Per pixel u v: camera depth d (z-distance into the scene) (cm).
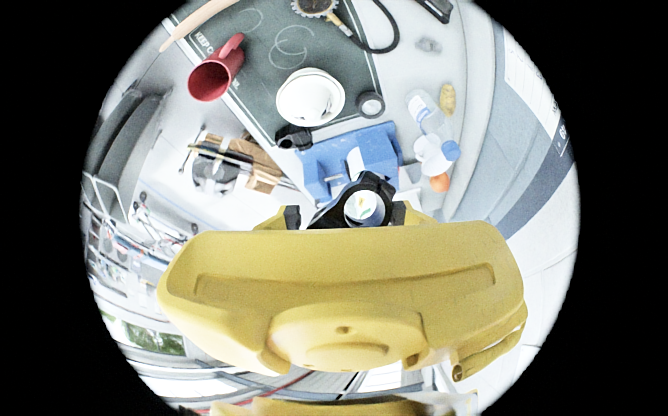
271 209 257.4
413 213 13.3
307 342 5.9
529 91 11.8
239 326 5.2
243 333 5.2
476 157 45.0
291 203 250.8
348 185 15.8
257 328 5.8
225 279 8.4
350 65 31.6
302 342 5.9
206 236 11.0
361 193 45.8
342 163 51.3
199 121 122.3
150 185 166.0
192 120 118.8
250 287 8.0
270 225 13.6
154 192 179.1
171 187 181.1
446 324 5.3
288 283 8.2
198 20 11.9
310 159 53.9
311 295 7.6
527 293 23.5
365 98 34.8
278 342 6.1
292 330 5.4
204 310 5.3
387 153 43.3
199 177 103.7
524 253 27.6
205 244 10.3
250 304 7.2
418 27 21.6
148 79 62.3
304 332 5.4
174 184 178.3
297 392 277.8
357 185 13.9
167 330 329.1
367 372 423.3
